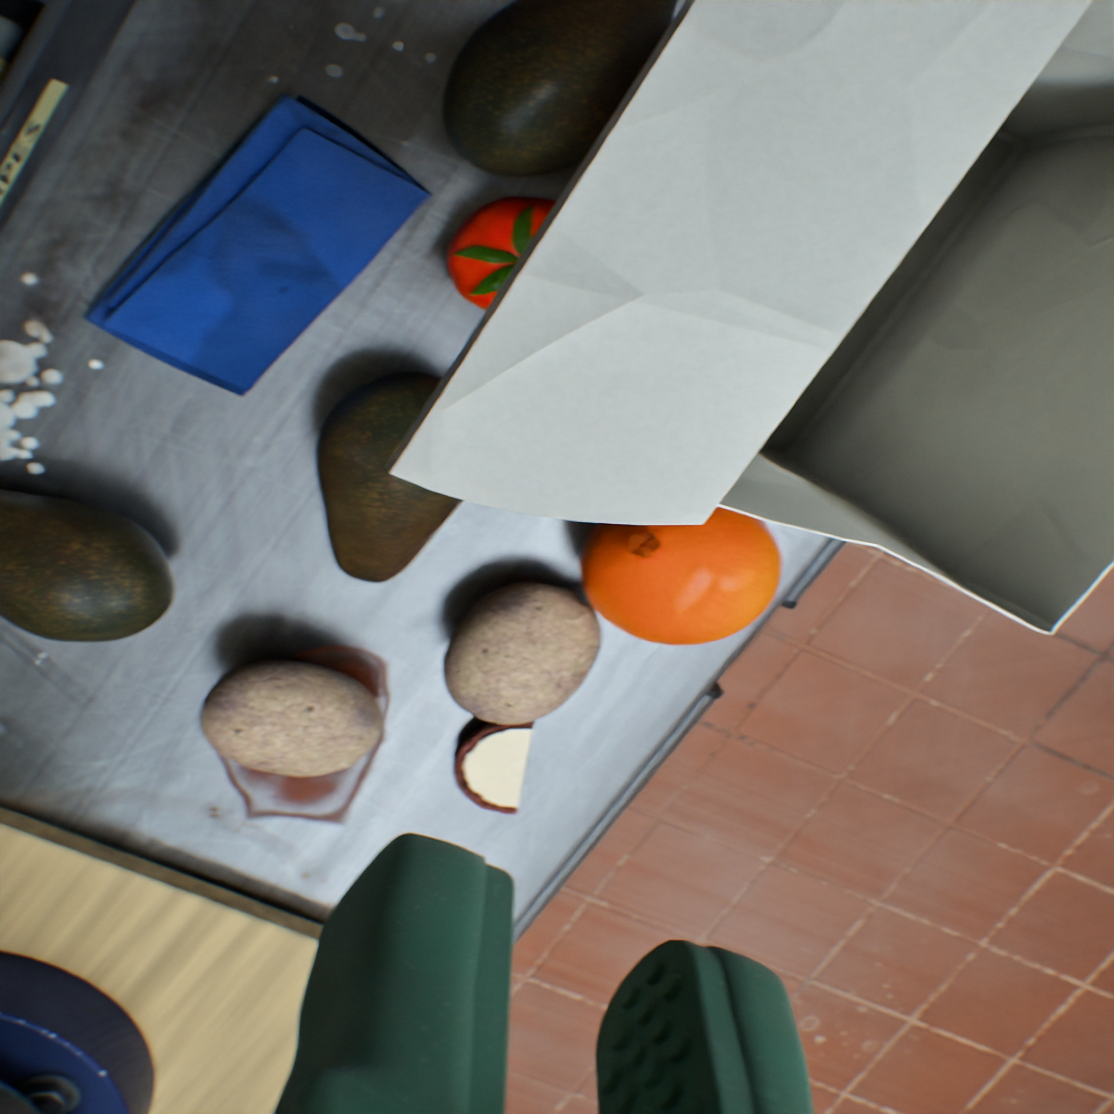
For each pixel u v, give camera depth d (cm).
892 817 168.2
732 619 53.0
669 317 17.4
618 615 53.6
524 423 18.2
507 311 18.2
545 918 169.4
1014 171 54.0
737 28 17.0
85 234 52.8
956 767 166.4
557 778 62.7
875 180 16.5
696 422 17.4
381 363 55.4
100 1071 58.7
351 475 50.5
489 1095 9.5
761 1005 12.1
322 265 51.7
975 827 169.5
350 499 51.4
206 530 57.3
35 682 59.1
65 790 61.0
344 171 50.8
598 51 46.0
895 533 42.9
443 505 52.1
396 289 54.4
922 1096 183.4
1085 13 36.5
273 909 63.3
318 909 64.2
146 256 51.7
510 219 49.8
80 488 56.3
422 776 62.2
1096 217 45.5
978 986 177.8
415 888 11.3
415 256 54.0
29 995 59.1
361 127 52.2
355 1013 10.0
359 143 50.9
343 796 62.2
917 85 16.3
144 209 52.7
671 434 17.5
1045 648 161.6
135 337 52.1
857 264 16.6
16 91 44.6
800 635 158.6
